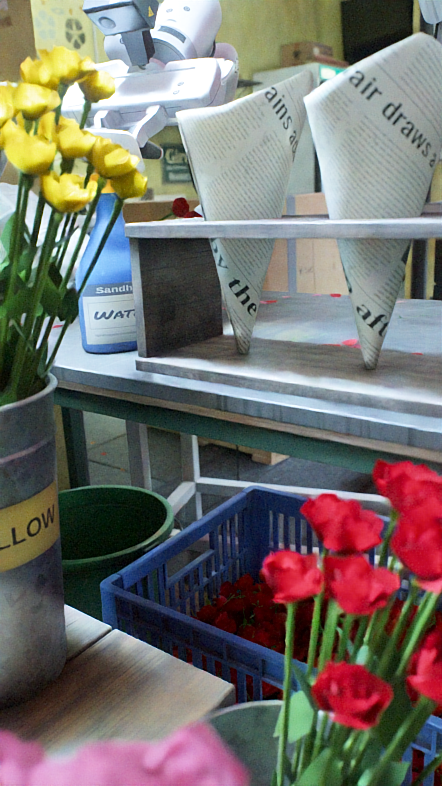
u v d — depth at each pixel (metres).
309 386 0.535
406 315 0.857
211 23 0.843
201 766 0.194
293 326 0.821
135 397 0.628
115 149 0.471
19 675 0.585
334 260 2.432
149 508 1.224
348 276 0.540
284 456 2.413
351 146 0.482
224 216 0.581
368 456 0.522
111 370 0.654
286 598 0.343
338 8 6.399
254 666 0.742
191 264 0.675
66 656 0.655
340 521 0.354
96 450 2.592
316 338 0.751
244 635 0.927
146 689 0.606
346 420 0.498
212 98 0.736
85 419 2.960
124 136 0.685
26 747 0.208
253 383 0.568
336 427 0.505
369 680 0.323
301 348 0.654
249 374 0.571
